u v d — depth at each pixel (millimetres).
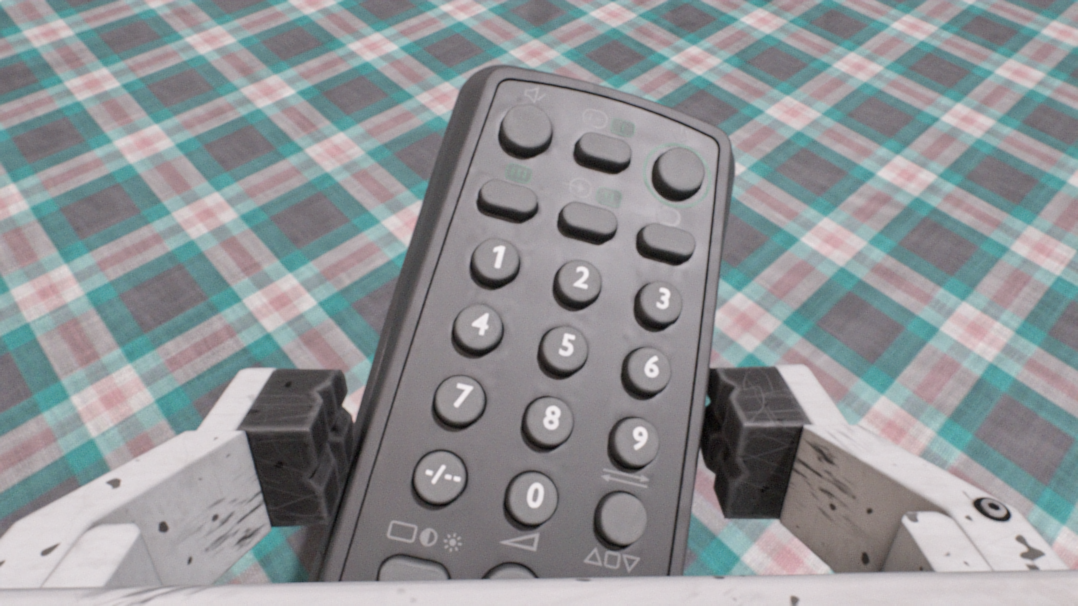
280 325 230
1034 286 250
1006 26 368
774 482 91
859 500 81
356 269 247
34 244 250
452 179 99
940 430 212
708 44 349
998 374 225
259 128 296
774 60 341
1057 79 337
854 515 82
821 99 321
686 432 95
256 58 330
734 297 243
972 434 211
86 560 63
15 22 345
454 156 105
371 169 281
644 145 107
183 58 328
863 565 83
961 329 237
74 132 291
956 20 371
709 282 102
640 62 337
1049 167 294
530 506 87
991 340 234
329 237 256
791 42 352
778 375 96
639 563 89
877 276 251
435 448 89
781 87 326
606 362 96
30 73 317
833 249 259
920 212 274
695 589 53
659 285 98
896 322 238
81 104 304
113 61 325
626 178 105
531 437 90
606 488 91
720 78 330
